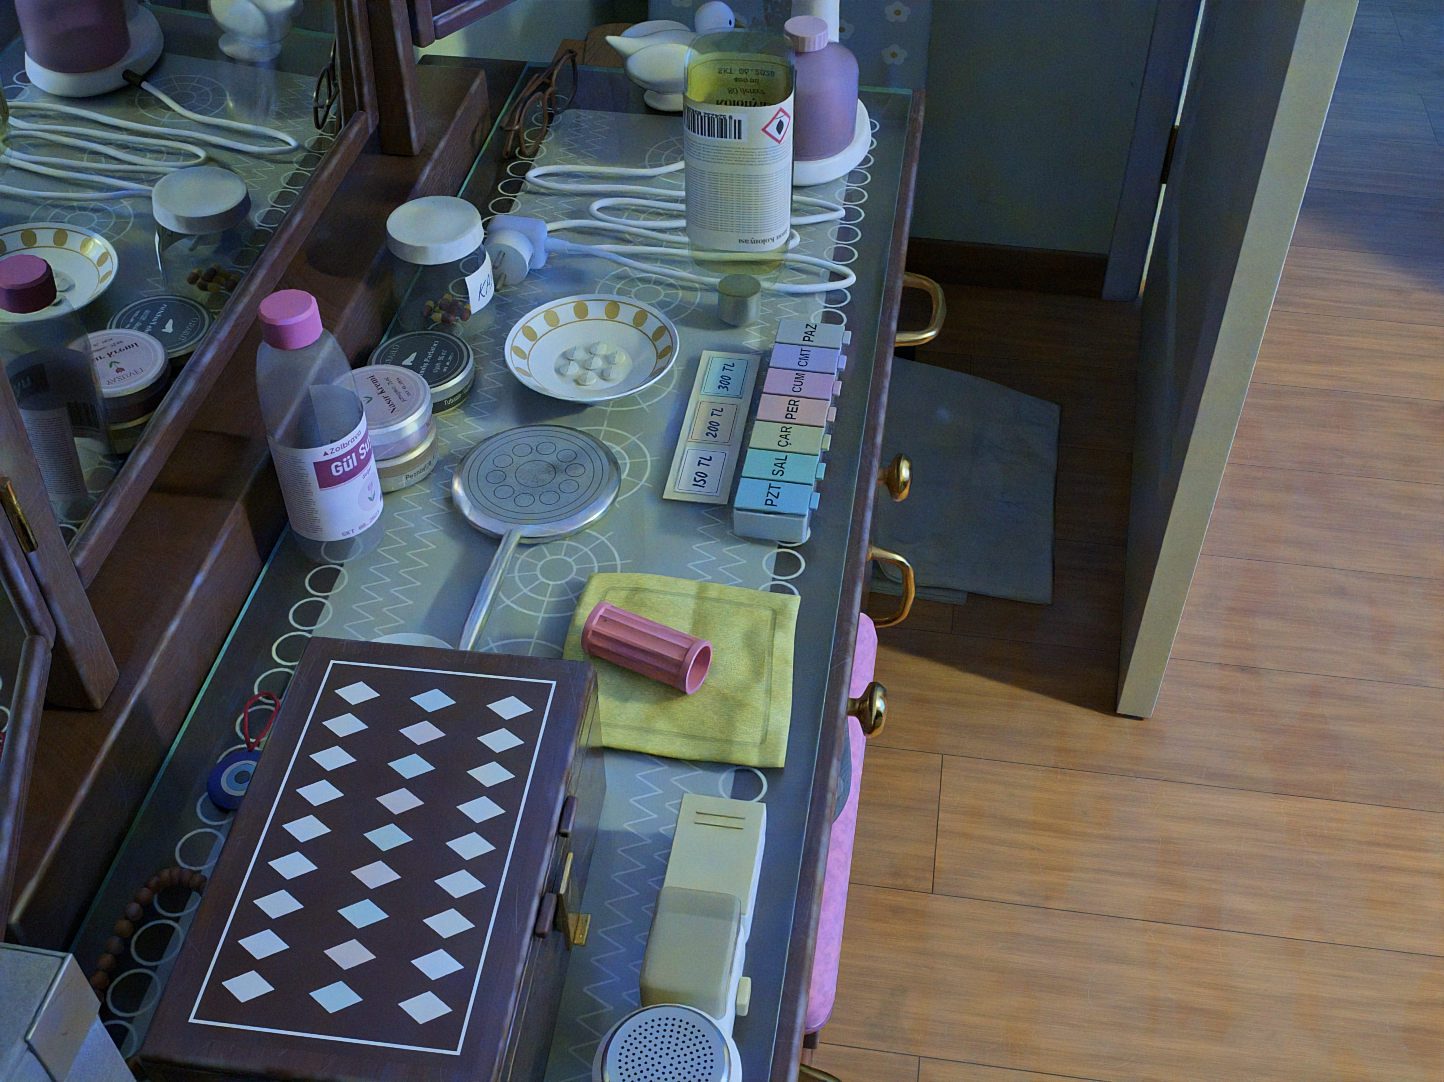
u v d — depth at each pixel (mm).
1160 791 1755
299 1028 609
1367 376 2295
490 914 646
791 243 1171
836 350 1046
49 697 783
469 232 1041
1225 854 1694
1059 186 2323
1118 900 1653
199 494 905
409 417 956
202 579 859
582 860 756
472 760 704
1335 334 2369
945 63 2215
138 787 808
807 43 1179
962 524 2050
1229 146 1606
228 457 928
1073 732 1816
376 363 1038
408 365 1036
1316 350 2340
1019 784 1763
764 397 1011
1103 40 2154
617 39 1286
